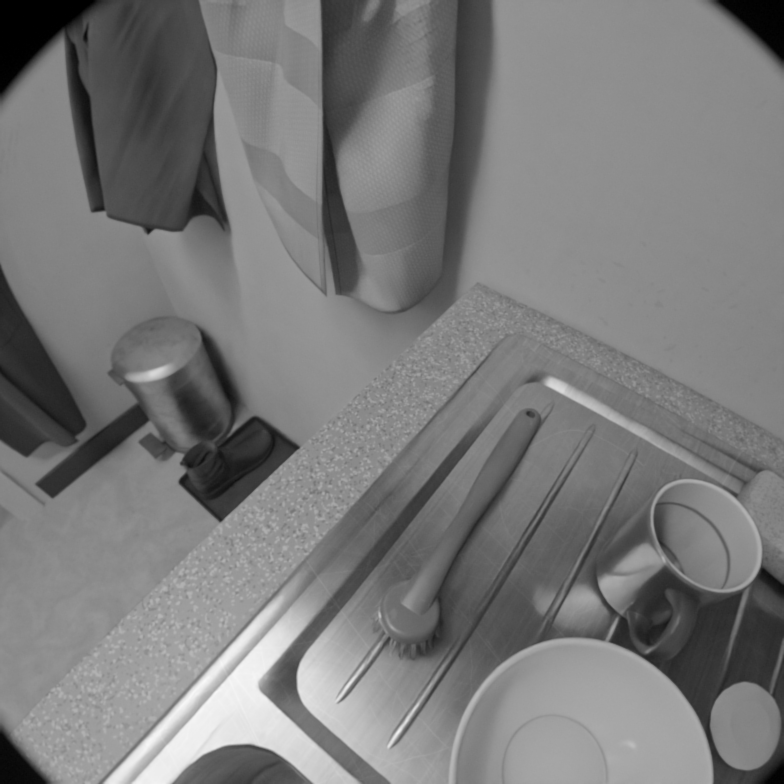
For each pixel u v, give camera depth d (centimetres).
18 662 101.9
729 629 31.8
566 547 35.8
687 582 24.6
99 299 114.9
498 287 54.6
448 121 39.7
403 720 28.1
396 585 30.3
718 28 25.5
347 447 40.3
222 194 78.7
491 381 45.2
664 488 28.2
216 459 124.3
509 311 52.1
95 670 28.4
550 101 37.1
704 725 27.6
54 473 127.2
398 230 46.7
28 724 25.5
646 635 28.8
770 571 33.6
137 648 29.6
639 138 34.7
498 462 37.6
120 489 134.4
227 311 111.7
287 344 102.3
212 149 71.6
